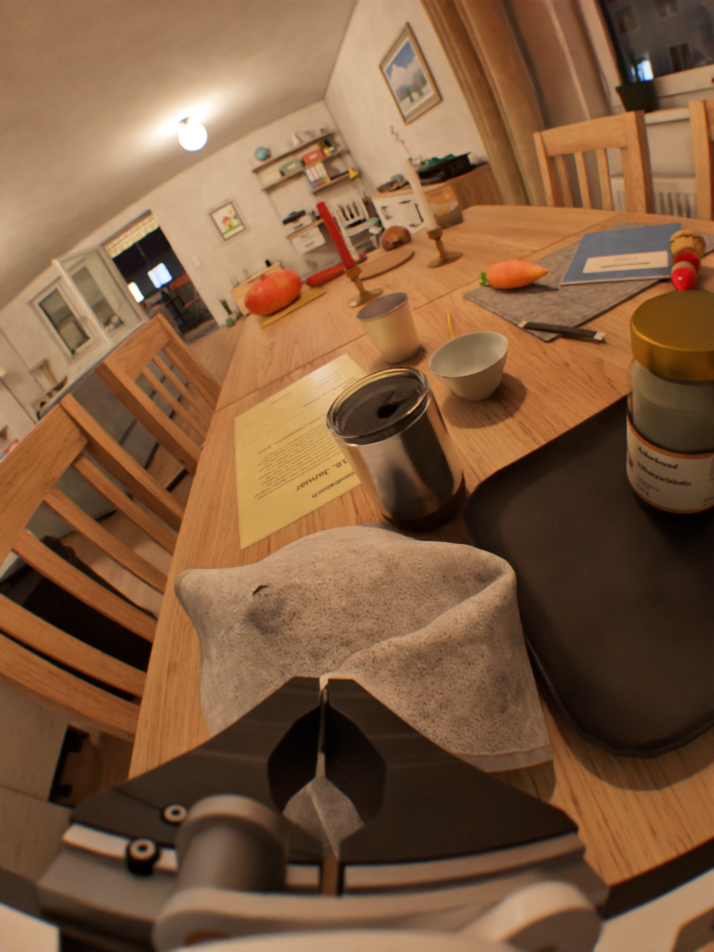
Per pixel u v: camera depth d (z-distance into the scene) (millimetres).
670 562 161
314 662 130
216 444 553
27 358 5332
